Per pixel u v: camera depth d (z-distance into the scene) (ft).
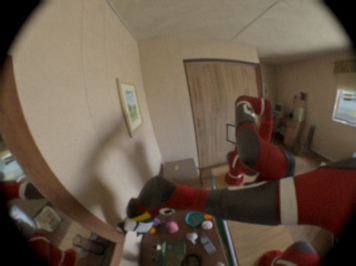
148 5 1.176
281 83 6.174
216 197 0.639
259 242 0.766
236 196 0.502
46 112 0.337
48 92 0.335
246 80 4.849
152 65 3.399
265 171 0.563
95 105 1.075
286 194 0.246
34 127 0.231
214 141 5.936
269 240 0.702
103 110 1.274
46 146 0.324
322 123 2.765
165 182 0.763
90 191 0.686
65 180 0.433
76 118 0.714
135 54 2.770
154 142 4.196
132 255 0.652
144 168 2.561
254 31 2.250
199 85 4.765
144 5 1.141
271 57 4.619
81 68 0.702
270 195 0.314
